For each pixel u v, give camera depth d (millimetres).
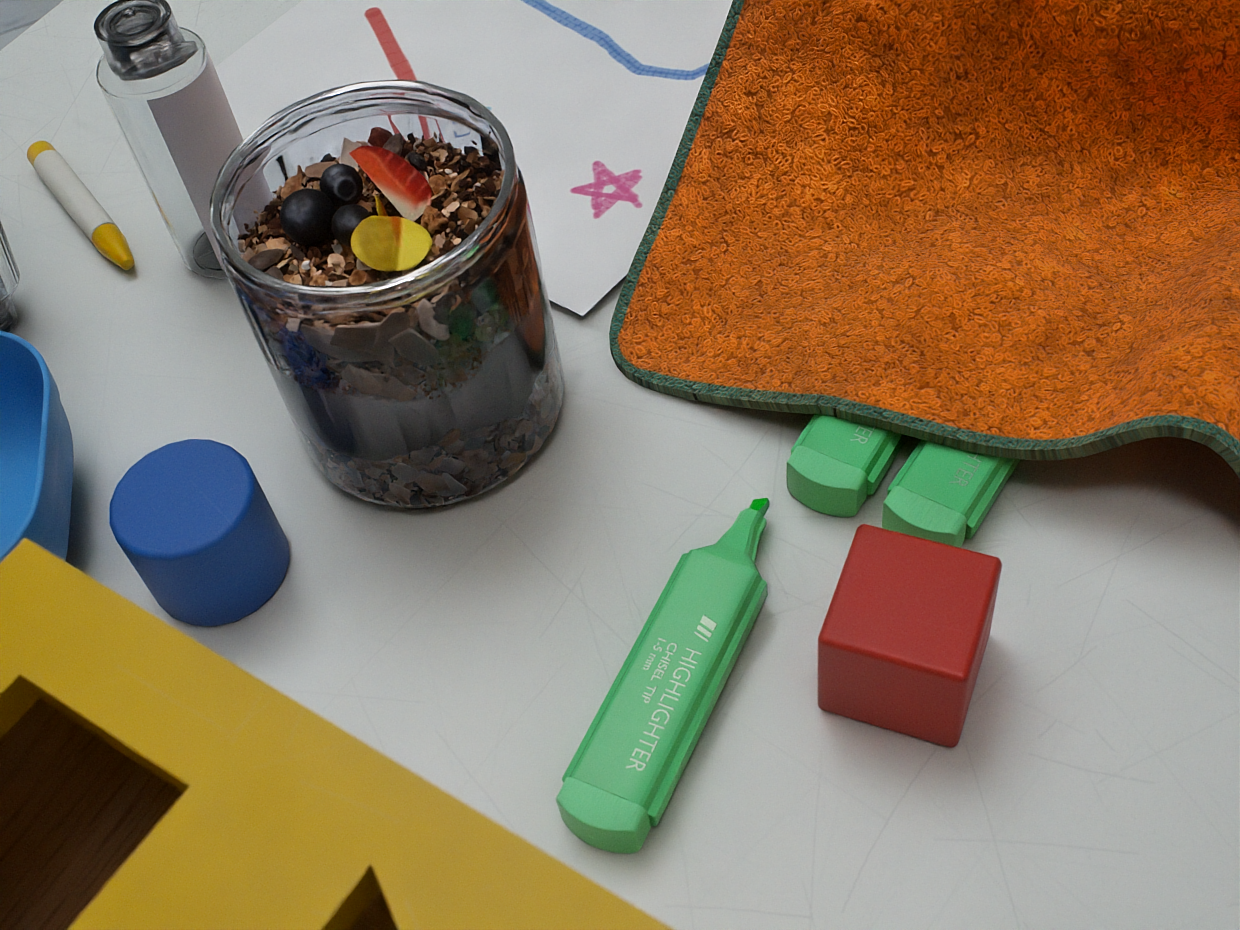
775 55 494
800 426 462
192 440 434
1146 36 468
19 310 527
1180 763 386
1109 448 410
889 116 486
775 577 431
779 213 495
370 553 451
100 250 531
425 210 416
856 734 400
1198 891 366
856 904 373
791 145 497
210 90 473
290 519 461
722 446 460
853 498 432
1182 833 375
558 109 559
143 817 352
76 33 619
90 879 345
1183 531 426
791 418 464
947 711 378
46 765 315
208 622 438
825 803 389
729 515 445
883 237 486
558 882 244
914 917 370
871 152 490
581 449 465
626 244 511
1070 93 485
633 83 564
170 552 411
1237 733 389
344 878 248
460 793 402
